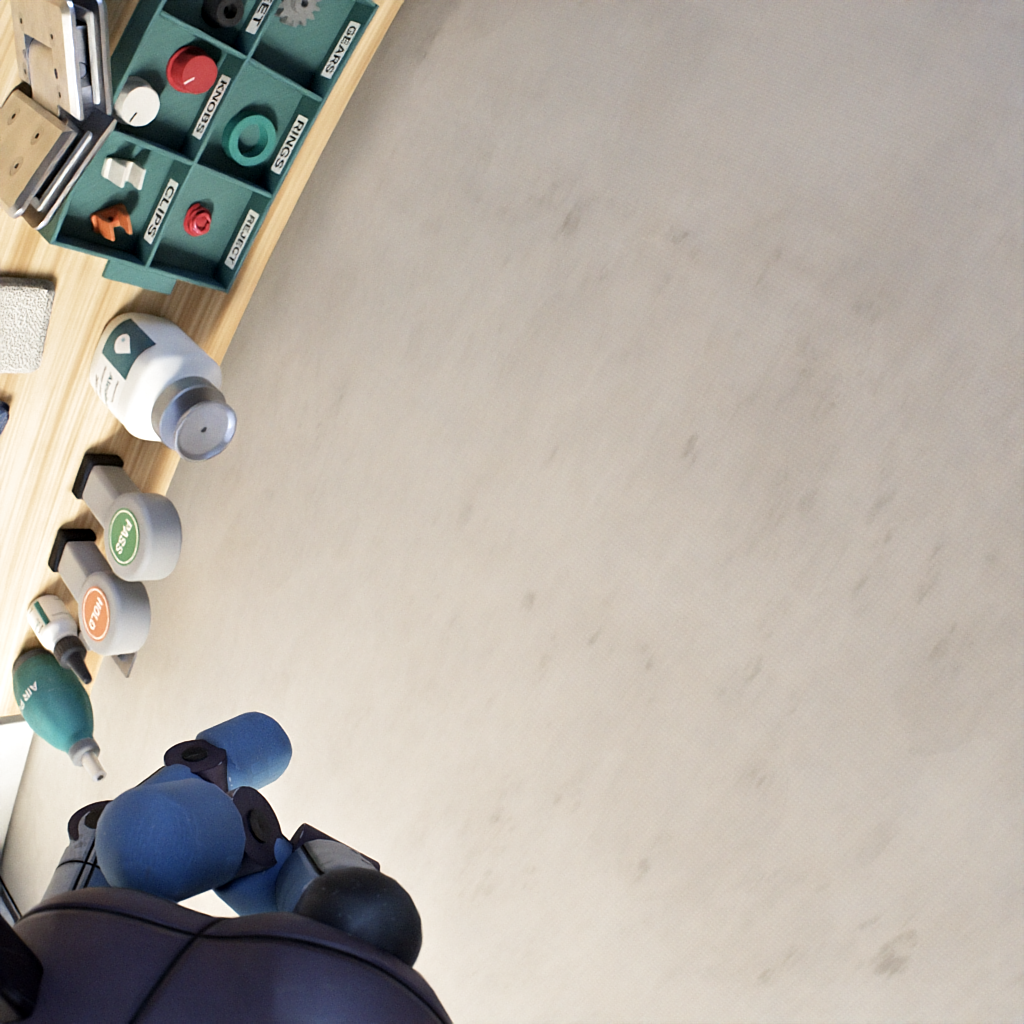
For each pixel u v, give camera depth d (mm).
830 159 385
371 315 544
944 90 352
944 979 341
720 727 411
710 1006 405
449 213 511
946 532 355
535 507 473
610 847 442
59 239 414
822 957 375
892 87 366
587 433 457
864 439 377
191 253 503
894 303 369
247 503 605
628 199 445
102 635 516
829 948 373
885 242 371
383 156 543
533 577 473
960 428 352
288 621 579
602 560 450
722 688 412
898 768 362
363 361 546
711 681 415
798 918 383
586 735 452
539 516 472
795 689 392
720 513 415
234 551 613
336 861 119
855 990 364
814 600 388
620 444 446
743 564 408
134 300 496
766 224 403
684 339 427
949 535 354
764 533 403
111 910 93
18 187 325
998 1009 324
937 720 354
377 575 535
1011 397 339
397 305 532
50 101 334
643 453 439
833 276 385
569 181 465
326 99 480
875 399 374
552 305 470
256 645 598
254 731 206
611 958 439
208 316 548
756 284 406
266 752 205
